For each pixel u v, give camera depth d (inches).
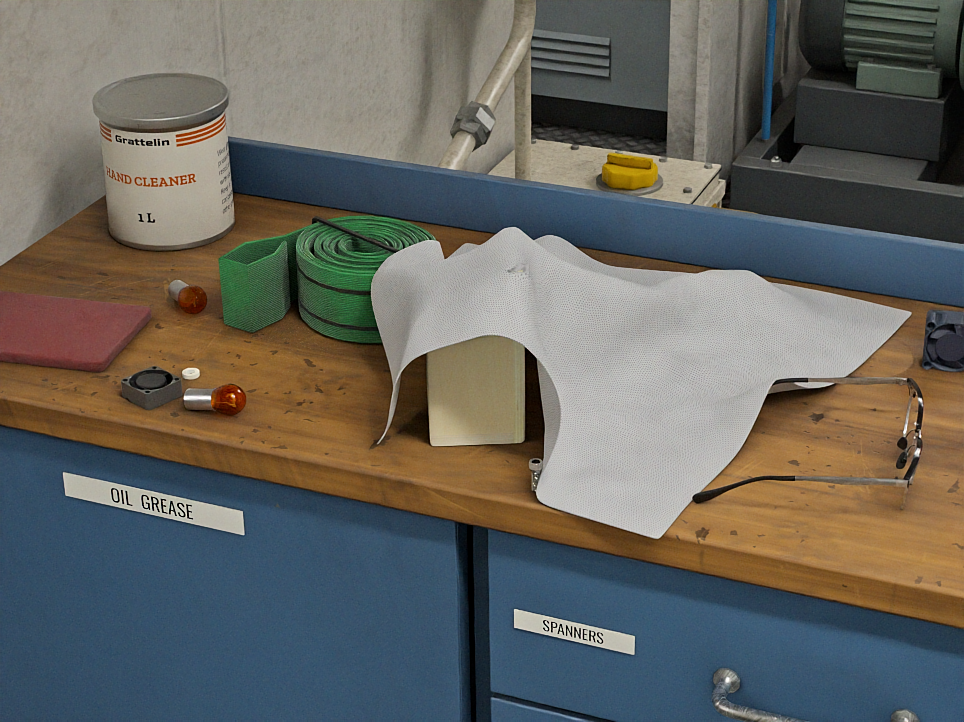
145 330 63.71
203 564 60.42
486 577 57.59
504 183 68.71
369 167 70.52
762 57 162.47
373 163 70.40
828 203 151.41
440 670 58.59
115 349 61.97
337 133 94.23
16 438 61.18
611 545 53.86
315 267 62.22
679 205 66.70
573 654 56.44
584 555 54.84
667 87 163.51
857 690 53.28
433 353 55.73
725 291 62.29
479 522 55.24
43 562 63.01
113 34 75.53
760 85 163.52
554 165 111.58
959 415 58.19
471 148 96.51
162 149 67.27
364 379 60.64
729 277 62.60
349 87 94.58
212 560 60.21
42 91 71.95
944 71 151.02
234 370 61.27
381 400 59.49
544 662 56.97
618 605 55.11
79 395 60.04
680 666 55.18
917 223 149.35
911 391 56.60
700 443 56.86
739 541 52.56
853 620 52.40
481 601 58.04
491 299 54.46
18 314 64.04
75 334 62.75
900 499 54.24
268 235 69.94
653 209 66.94
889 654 52.41
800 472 55.55
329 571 58.61
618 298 58.72
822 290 65.49
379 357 61.87
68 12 72.61
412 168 69.89
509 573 56.10
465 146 96.16
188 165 67.78
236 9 83.65
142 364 61.71
